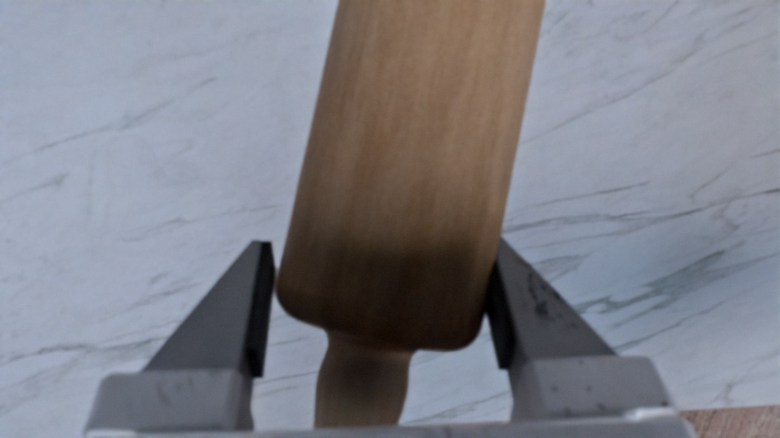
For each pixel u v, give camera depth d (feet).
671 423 0.248
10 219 1.208
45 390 1.481
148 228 1.242
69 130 1.112
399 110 0.343
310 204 0.361
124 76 1.063
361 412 0.368
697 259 1.389
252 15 1.021
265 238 1.275
